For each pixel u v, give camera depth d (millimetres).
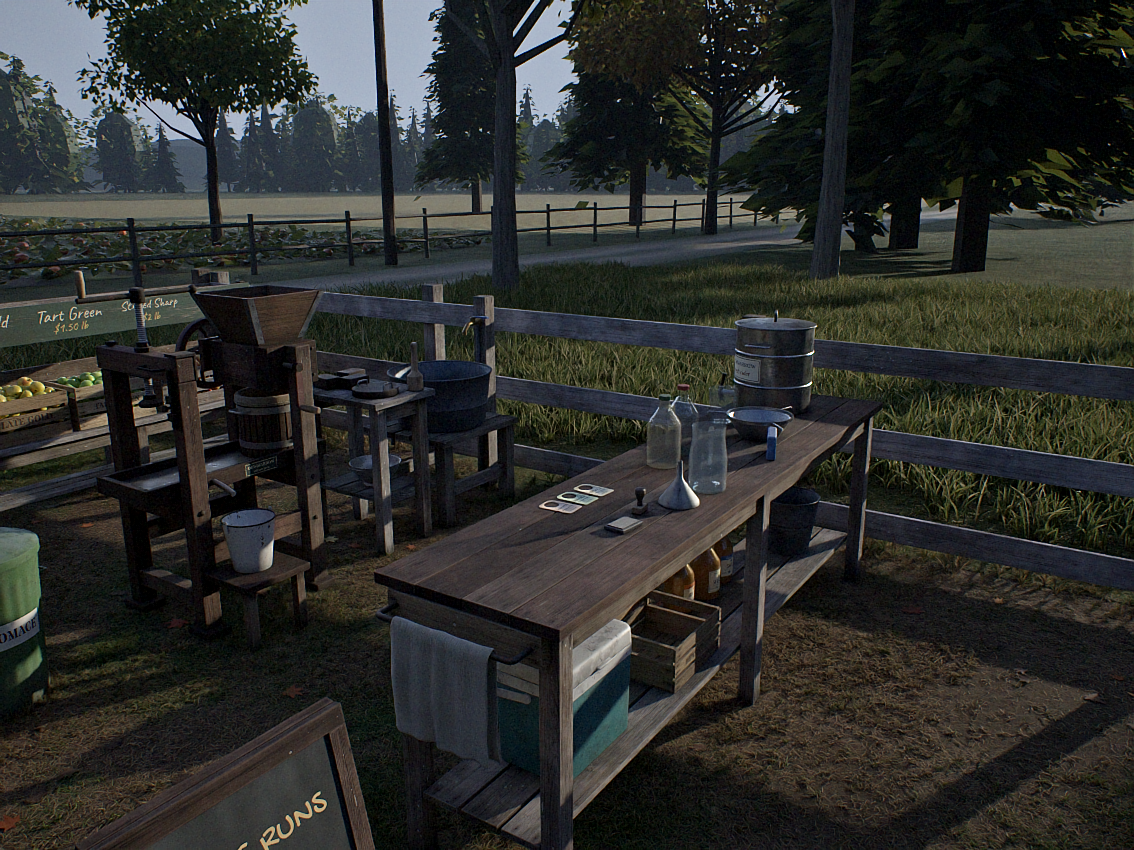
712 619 3126
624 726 2729
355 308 6334
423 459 4722
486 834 2607
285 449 4105
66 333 5437
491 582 2254
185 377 3503
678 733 3095
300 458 4069
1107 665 3523
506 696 2507
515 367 8696
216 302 3915
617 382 8135
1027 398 7285
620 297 13673
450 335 10219
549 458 5657
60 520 5089
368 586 4231
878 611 3963
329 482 4784
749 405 3891
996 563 4289
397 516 5122
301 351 3958
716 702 3268
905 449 4413
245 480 4376
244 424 4091
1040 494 4924
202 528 3665
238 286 6386
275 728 1684
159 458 5799
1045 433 6371
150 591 4034
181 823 1485
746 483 2993
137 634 3791
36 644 3255
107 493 3704
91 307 5541
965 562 4235
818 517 4741
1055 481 4070
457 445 6071
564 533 2572
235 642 3713
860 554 4249
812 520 3999
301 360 3965
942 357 4226
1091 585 4219
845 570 4267
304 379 3994
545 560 2385
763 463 3207
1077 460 4002
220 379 4118
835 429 3647
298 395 3947
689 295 13673
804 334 3789
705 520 2665
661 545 2482
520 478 5787
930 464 4362
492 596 2178
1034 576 4307
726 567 3722
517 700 2489
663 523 2643
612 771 2549
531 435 6755
